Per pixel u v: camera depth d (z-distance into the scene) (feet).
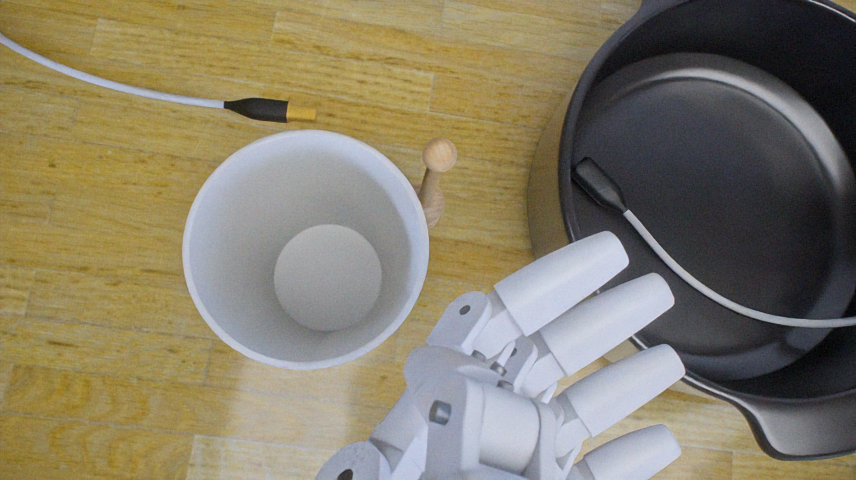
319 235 1.021
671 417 1.046
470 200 1.077
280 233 0.957
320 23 1.106
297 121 1.071
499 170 1.092
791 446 0.818
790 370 0.999
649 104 1.105
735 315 1.054
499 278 1.058
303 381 0.998
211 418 0.975
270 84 1.078
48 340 0.971
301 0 1.110
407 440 0.412
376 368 1.013
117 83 1.039
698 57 1.109
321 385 1.000
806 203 1.102
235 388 0.986
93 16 1.068
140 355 0.981
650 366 0.523
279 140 0.698
